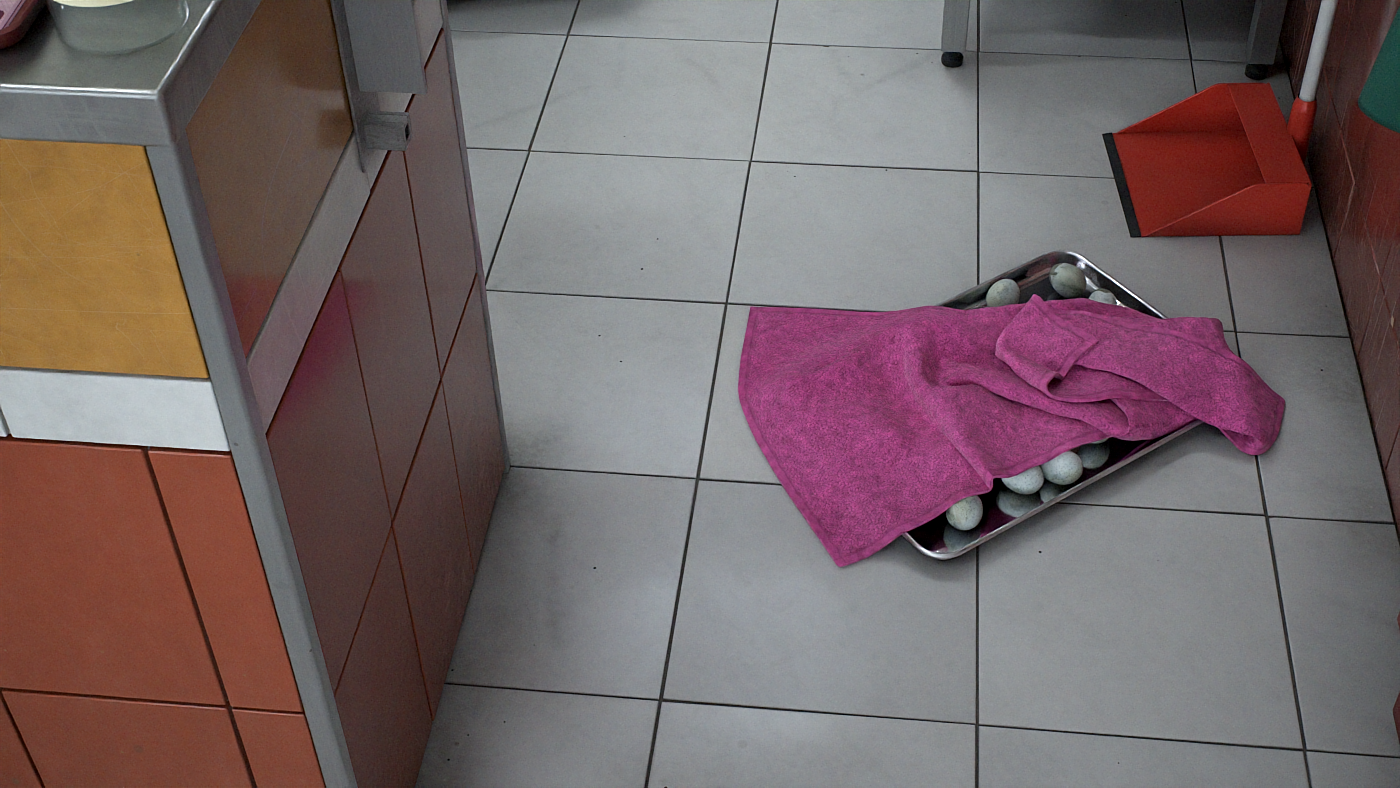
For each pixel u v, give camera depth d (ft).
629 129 8.635
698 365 7.324
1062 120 8.604
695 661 6.163
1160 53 9.035
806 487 6.755
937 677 6.087
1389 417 6.739
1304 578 6.381
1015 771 5.790
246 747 4.909
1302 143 7.979
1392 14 7.031
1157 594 6.341
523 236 8.010
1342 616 6.245
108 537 4.374
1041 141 8.475
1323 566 6.421
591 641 6.240
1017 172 8.293
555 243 7.965
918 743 5.883
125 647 4.667
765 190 8.230
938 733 5.911
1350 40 7.671
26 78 3.417
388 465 5.217
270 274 4.133
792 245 7.913
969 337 7.113
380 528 5.163
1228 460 6.838
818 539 6.581
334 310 4.615
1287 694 5.997
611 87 8.919
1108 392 6.825
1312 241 7.847
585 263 7.851
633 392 7.210
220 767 4.987
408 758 5.644
